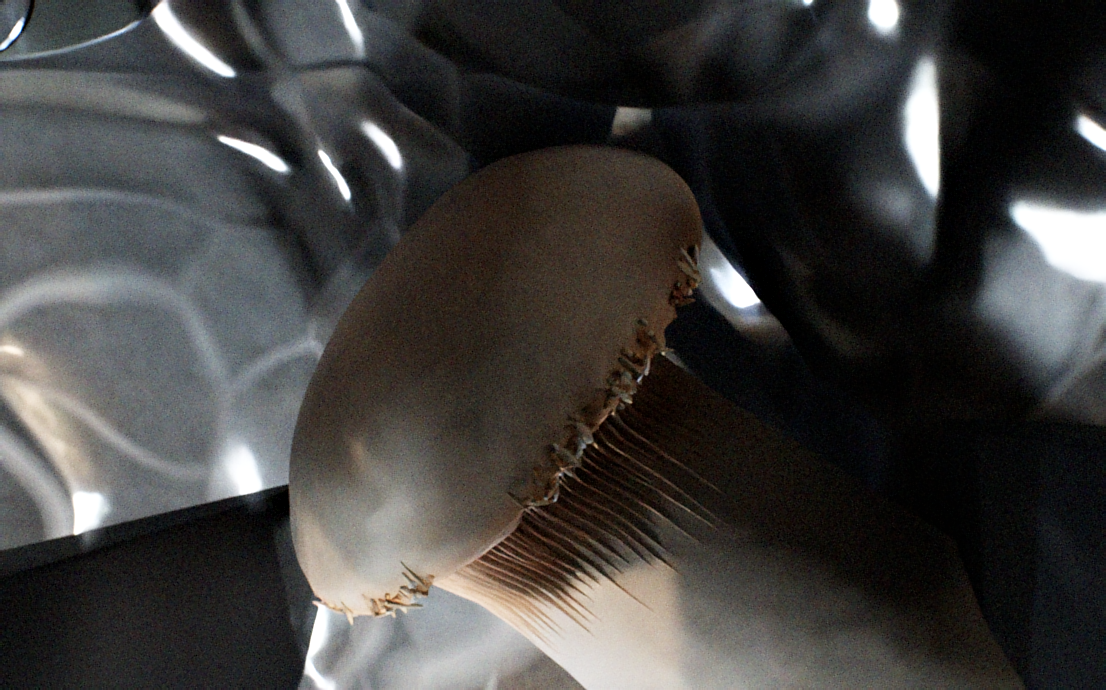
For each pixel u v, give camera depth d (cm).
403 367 10.8
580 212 11.0
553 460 10.2
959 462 12.8
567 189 11.3
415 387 10.6
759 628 11.9
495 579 11.7
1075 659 10.6
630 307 10.4
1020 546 11.3
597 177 11.5
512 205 11.3
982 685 12.6
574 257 10.6
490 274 10.7
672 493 11.7
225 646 11.5
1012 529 11.5
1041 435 10.9
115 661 9.9
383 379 10.9
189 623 10.9
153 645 10.4
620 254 10.7
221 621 11.5
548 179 11.5
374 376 11.0
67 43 12.1
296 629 13.0
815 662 12.1
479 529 10.4
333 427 11.4
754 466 12.2
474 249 11.0
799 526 12.2
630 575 11.7
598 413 10.2
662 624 11.8
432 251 11.4
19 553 10.0
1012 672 12.7
